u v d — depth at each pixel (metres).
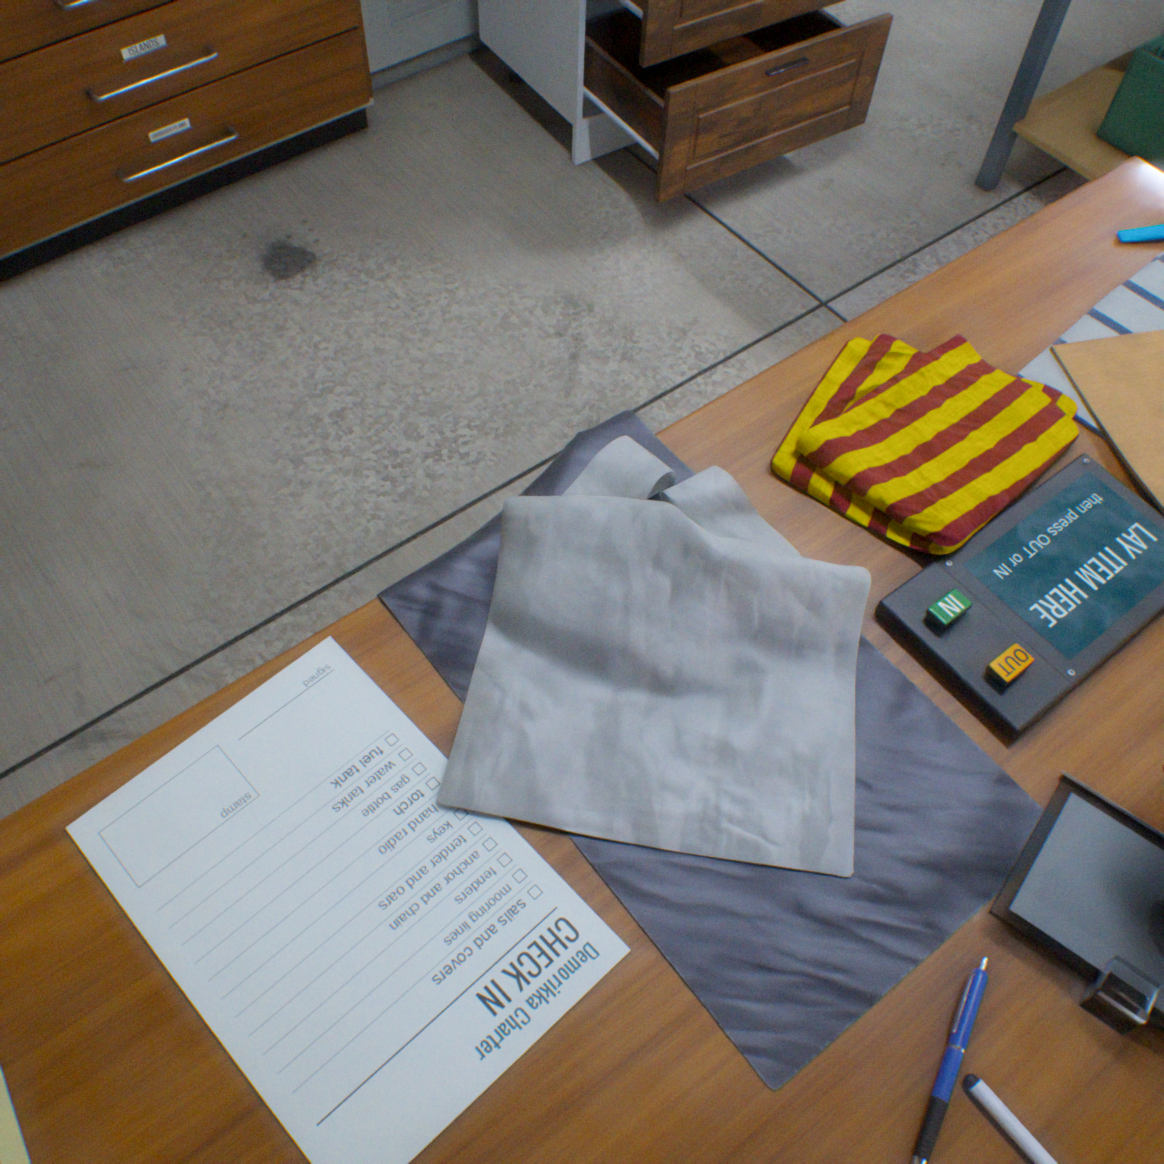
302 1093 0.597
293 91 2.356
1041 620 0.765
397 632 0.763
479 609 0.773
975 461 0.834
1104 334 0.937
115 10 1.993
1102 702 0.743
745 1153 0.587
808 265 2.385
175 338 2.225
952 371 0.888
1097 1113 0.599
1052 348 0.921
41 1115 0.588
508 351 2.221
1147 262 0.997
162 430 2.089
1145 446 0.863
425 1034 0.616
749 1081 0.607
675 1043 0.618
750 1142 0.590
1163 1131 0.594
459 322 2.264
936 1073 0.611
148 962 0.635
